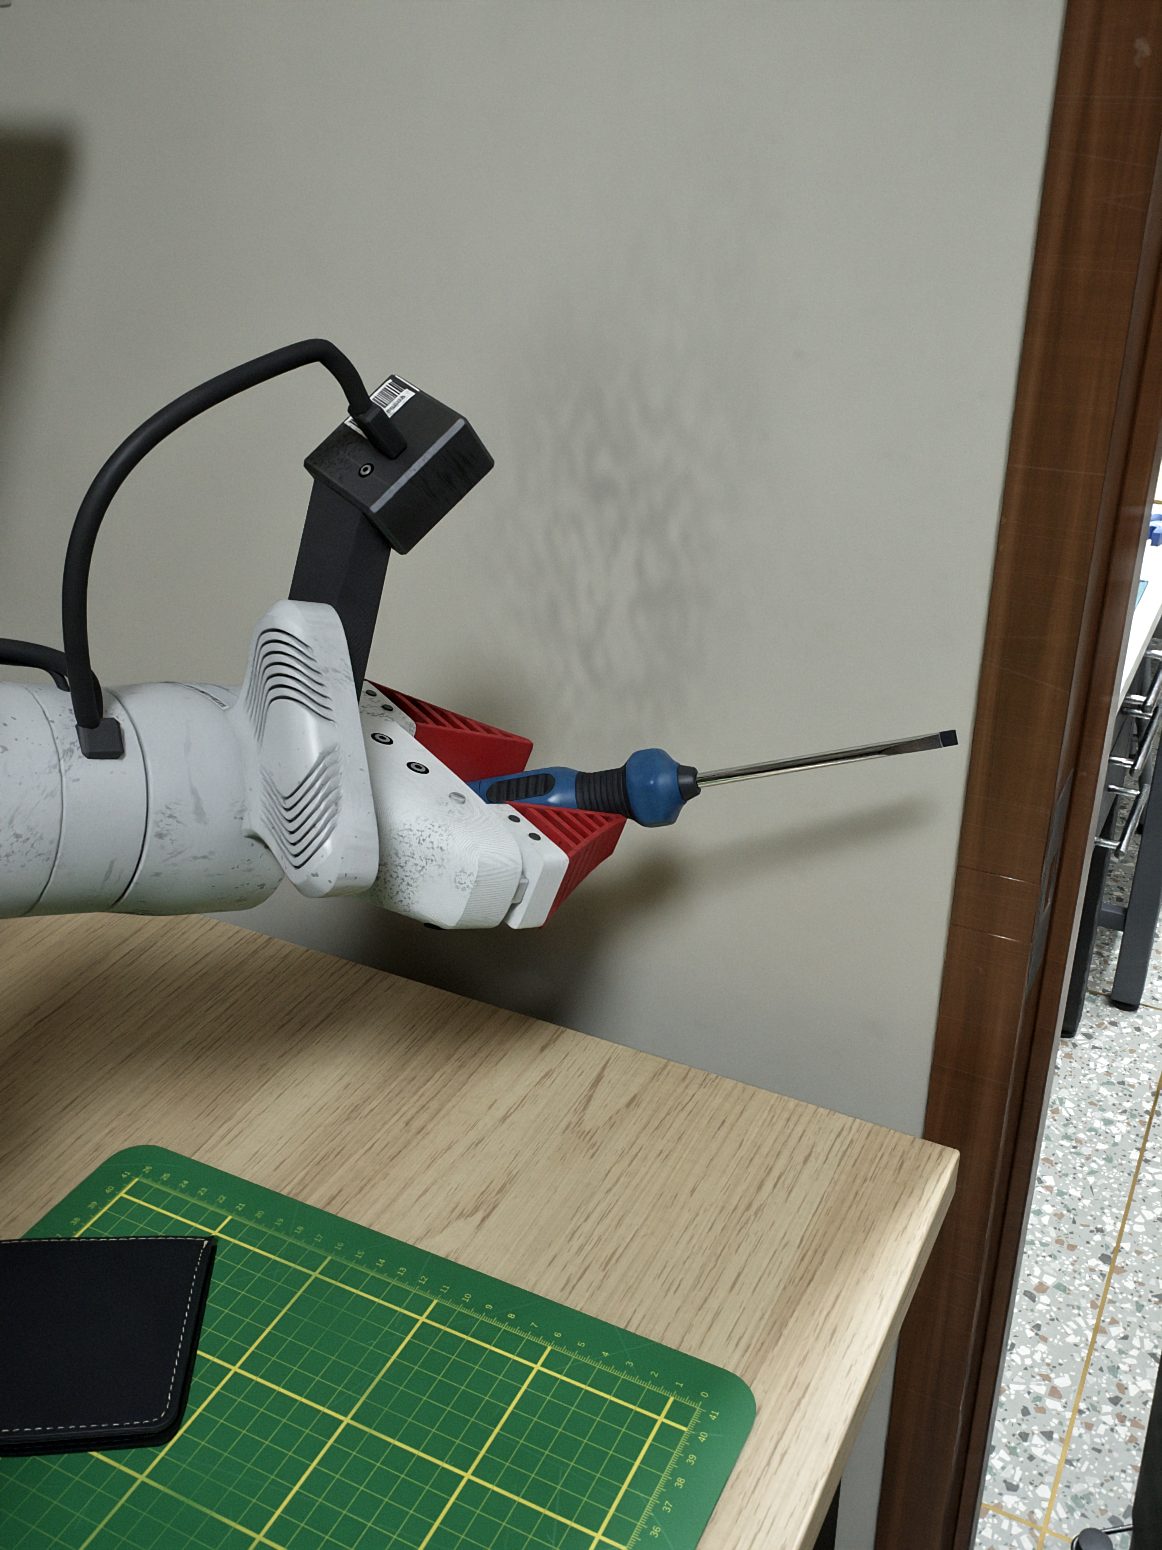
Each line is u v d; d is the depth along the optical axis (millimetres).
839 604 626
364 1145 666
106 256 723
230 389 413
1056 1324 1696
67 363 764
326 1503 511
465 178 620
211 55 649
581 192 600
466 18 590
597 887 756
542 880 518
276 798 452
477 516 690
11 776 414
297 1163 657
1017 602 583
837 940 702
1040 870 629
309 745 441
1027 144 519
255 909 884
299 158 651
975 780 624
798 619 638
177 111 669
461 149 615
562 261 616
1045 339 536
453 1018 744
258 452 733
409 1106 688
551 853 519
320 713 443
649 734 700
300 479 728
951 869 657
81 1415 533
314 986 769
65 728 431
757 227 574
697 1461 523
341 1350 567
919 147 535
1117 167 502
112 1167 654
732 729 678
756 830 696
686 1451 527
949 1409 791
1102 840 1679
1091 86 496
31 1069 716
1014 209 530
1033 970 671
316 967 784
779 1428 537
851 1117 678
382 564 474
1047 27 501
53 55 687
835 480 603
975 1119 701
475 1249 612
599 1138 668
